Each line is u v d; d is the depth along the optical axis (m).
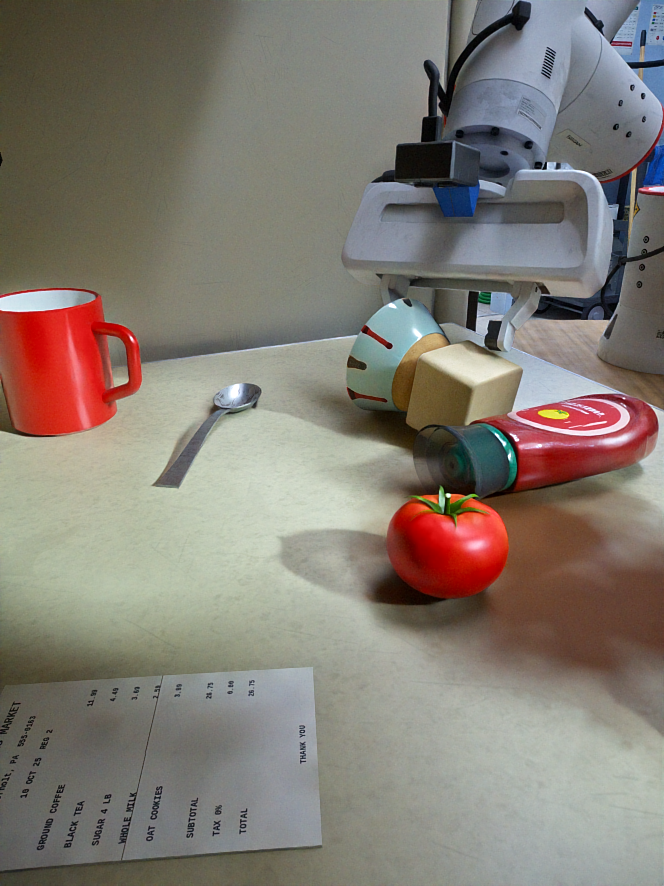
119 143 0.637
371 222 0.548
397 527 0.327
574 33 0.507
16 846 0.226
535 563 0.367
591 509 0.418
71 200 0.639
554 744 0.261
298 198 0.722
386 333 0.504
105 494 0.442
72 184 0.634
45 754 0.258
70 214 0.643
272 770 0.250
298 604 0.338
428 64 0.459
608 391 0.602
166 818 0.234
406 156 0.447
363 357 0.508
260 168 0.695
